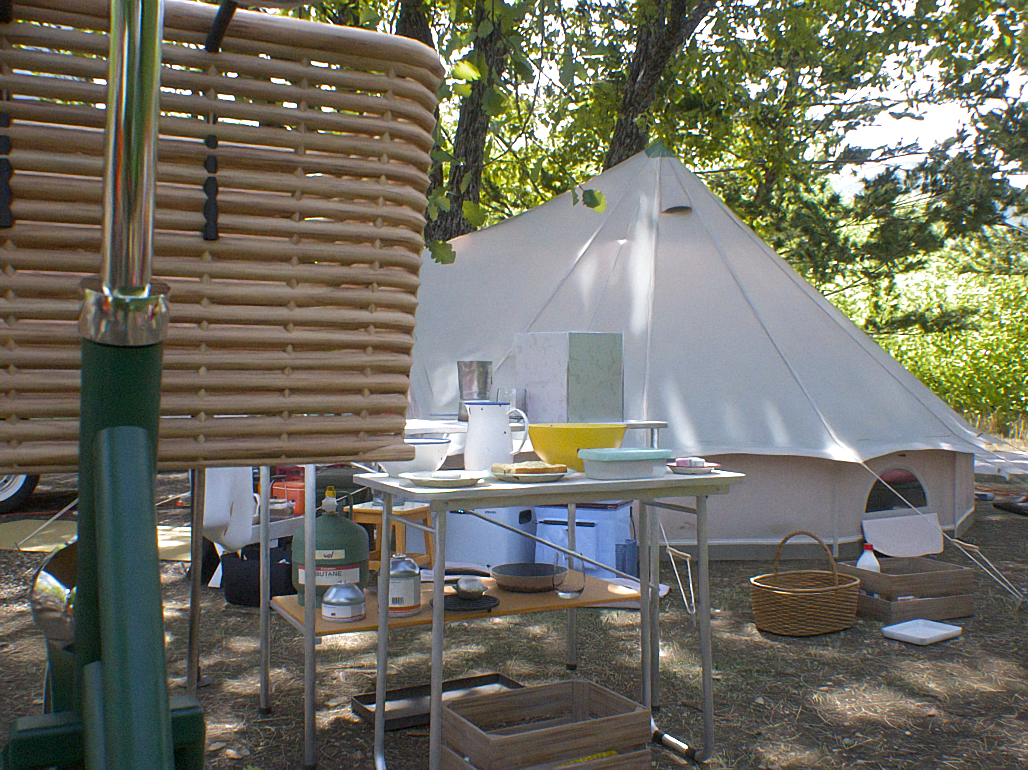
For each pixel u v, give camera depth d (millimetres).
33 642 3475
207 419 553
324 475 5114
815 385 5447
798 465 5093
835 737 2541
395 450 603
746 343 5639
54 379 515
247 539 3413
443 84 3360
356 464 2356
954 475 5601
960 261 22061
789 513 5093
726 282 6009
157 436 490
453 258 3628
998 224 13464
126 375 462
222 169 549
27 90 504
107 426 469
